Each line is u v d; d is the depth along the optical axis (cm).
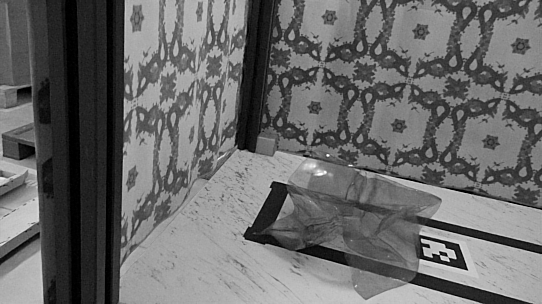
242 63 88.1
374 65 86.7
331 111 92.1
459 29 81.6
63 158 35.5
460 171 89.0
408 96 86.4
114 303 42.6
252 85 89.7
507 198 88.1
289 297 52.6
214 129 78.4
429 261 64.0
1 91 347.1
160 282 52.1
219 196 73.3
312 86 91.3
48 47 32.9
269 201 73.9
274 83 92.3
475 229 75.1
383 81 87.7
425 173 90.2
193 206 69.1
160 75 54.7
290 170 87.2
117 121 36.8
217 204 70.7
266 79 90.8
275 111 93.9
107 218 39.3
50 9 32.0
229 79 84.6
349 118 90.7
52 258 40.2
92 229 36.8
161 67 54.7
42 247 38.8
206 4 66.4
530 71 80.9
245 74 88.5
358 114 90.0
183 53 59.6
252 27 85.5
